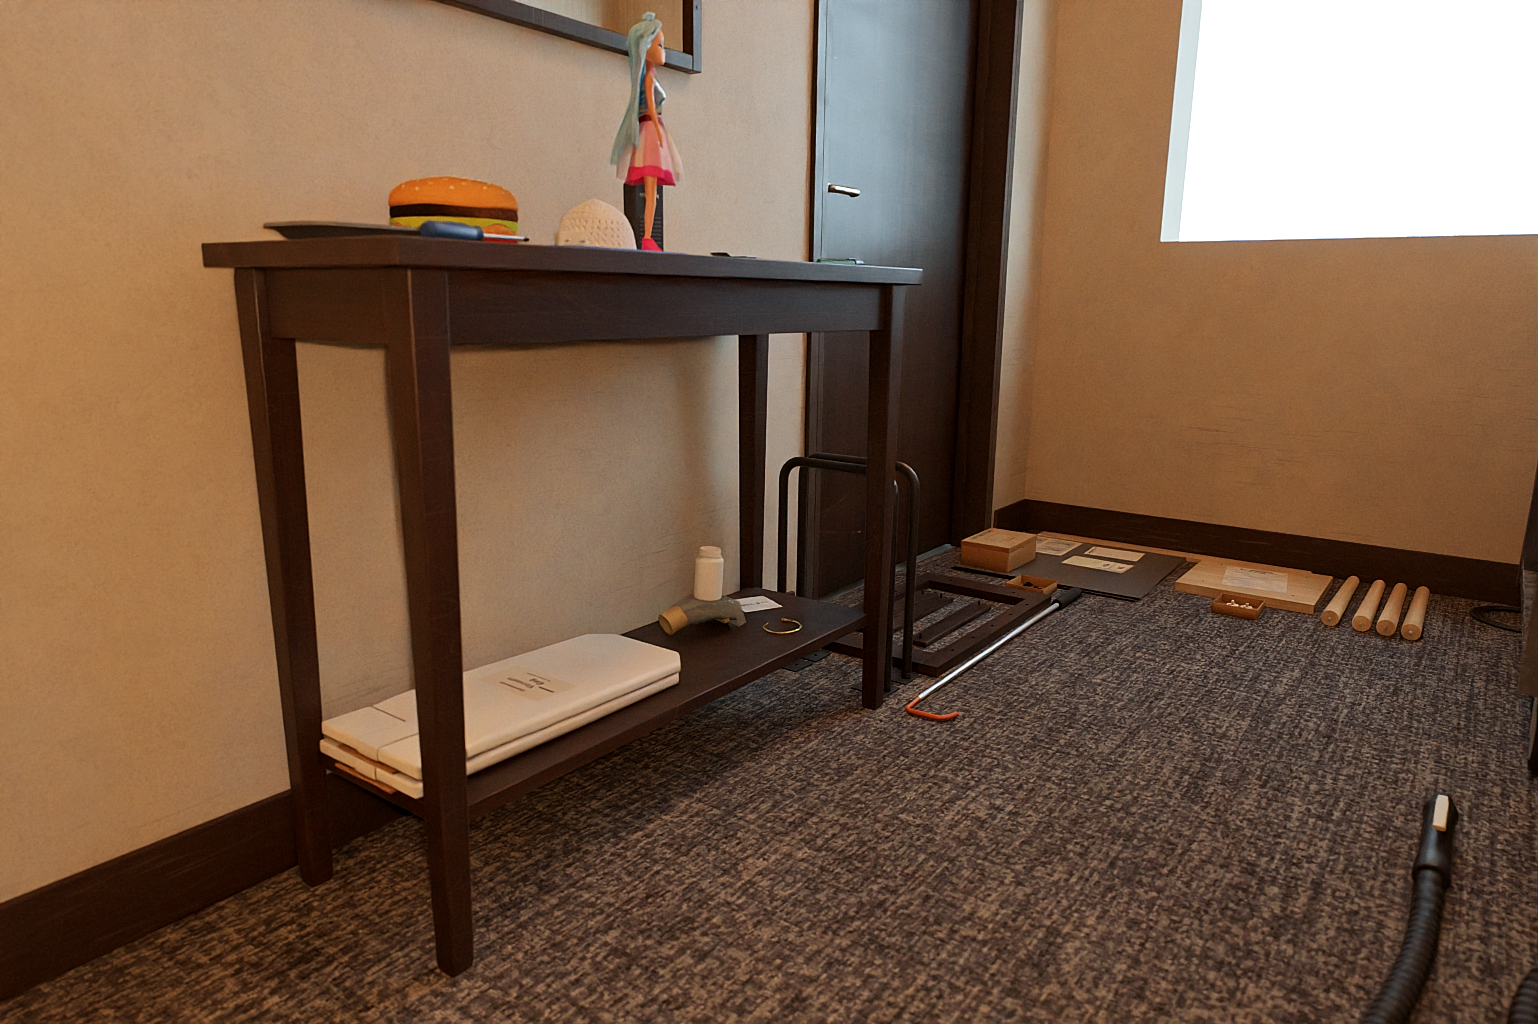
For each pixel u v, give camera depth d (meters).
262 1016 1.027
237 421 1.167
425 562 0.981
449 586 1.006
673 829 1.396
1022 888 1.267
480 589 1.489
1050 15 2.871
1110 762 1.617
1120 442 3.009
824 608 1.806
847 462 1.943
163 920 1.165
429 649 1.003
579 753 1.226
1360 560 2.674
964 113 2.719
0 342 0.974
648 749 1.640
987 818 1.437
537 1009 1.042
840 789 1.515
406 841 1.357
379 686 1.371
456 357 1.399
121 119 1.031
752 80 1.838
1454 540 2.552
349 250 0.927
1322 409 2.679
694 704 1.400
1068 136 2.954
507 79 1.405
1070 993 1.077
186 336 1.110
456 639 1.022
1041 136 2.937
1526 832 1.421
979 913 1.215
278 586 1.164
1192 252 2.805
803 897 1.242
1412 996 1.044
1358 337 2.604
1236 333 2.773
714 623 1.715
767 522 2.069
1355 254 2.578
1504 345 2.428
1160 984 1.093
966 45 2.676
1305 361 2.684
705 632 1.669
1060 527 3.152
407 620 1.393
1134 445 2.986
